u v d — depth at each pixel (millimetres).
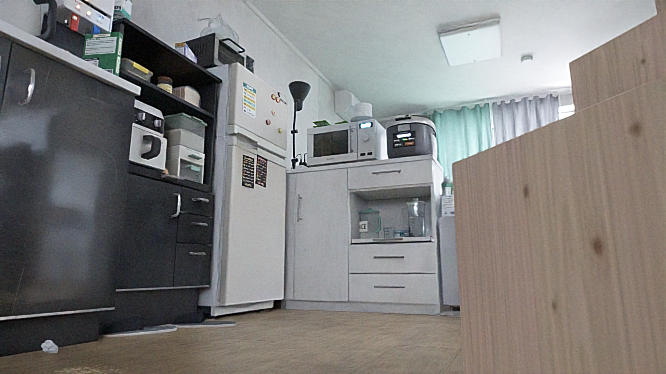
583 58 869
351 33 3745
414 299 2211
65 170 1251
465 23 3594
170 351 1193
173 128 2142
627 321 439
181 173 2110
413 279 2232
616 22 3579
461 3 3326
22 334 1168
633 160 444
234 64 2203
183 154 1947
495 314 627
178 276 1805
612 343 453
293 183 2637
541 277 550
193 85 2213
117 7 1816
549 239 541
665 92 417
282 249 2462
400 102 5274
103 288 1334
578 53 4088
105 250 1351
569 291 508
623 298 445
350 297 2354
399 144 2362
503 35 3777
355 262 2379
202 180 2052
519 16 3495
